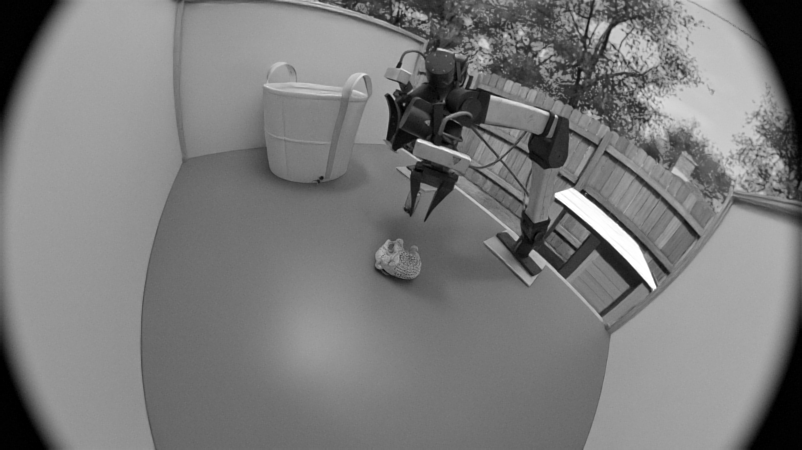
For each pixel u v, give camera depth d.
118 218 0.175
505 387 0.314
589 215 1.089
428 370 0.320
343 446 0.197
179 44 0.301
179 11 0.216
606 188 1.820
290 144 0.550
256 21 0.426
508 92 2.522
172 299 0.250
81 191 0.080
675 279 0.285
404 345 0.348
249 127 0.694
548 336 0.429
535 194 0.495
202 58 0.397
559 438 0.225
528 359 0.370
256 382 0.226
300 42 0.579
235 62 0.489
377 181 0.790
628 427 0.144
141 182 0.262
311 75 0.704
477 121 0.346
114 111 0.127
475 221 0.765
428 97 0.400
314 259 0.438
